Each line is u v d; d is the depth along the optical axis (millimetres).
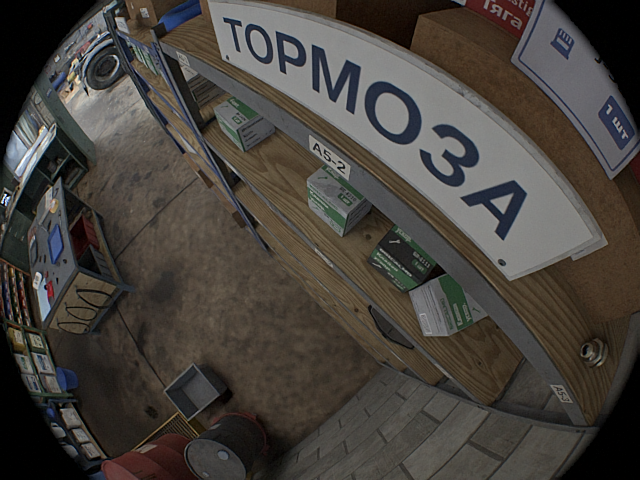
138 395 1653
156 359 1792
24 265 1776
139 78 1237
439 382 884
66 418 1040
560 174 90
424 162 170
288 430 1666
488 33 147
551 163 92
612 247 129
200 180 2356
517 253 151
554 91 109
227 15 177
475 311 464
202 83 740
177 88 550
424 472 507
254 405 1726
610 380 153
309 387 1793
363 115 180
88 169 2449
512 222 139
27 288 1815
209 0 167
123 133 2636
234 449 1080
